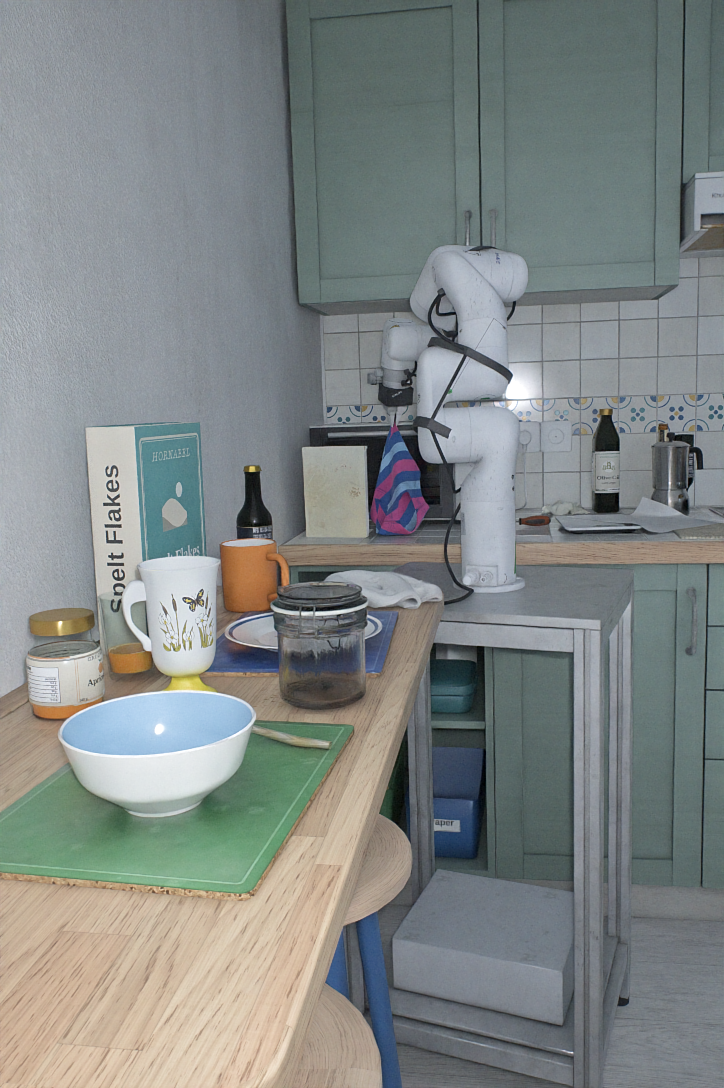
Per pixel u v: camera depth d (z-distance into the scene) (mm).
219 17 1708
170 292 1447
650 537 1993
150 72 1375
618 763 1776
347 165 2192
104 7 1220
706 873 2038
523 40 2093
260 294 1969
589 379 2483
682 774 2013
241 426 1820
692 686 1982
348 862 593
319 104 2181
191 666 892
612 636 1738
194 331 1555
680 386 2450
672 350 2440
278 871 582
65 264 1106
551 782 2069
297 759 748
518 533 2117
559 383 2496
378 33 2137
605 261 2137
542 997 1574
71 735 671
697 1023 1786
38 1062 417
